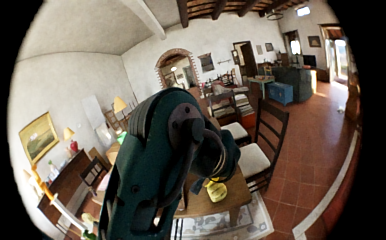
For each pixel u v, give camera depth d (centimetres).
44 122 77.1
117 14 170.9
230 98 241.4
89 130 232.2
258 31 367.0
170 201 5.8
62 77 135.9
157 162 6.4
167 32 417.3
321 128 74.2
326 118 72.6
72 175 112.9
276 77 239.2
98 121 269.5
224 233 63.2
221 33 404.8
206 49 444.3
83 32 135.3
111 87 370.2
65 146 136.2
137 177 5.4
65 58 134.9
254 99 297.3
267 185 75.4
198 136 7.0
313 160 59.0
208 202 41.3
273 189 76.3
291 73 166.2
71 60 161.9
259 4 233.6
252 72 496.0
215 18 359.6
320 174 37.8
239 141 116.6
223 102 222.2
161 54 462.3
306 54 219.7
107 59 351.8
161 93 7.3
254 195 84.1
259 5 242.6
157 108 6.7
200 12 335.1
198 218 88.1
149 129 6.4
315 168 49.6
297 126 121.8
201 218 87.1
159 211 43.5
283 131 52.1
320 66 149.4
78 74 199.9
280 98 201.6
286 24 251.8
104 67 332.3
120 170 5.9
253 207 73.1
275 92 216.8
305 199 37.3
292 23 203.7
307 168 60.4
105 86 334.0
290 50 337.7
